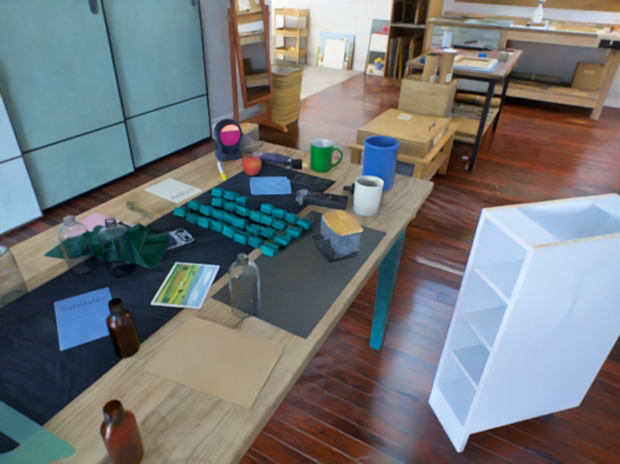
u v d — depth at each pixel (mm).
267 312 886
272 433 1464
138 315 866
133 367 758
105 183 2963
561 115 4905
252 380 738
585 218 1265
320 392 1611
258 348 800
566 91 4901
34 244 1069
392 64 5891
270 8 4118
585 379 1398
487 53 3760
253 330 843
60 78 2491
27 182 2461
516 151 3865
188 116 3529
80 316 856
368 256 1070
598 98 4709
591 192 3183
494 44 4942
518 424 1525
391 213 1265
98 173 2894
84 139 2733
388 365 1732
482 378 1247
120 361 768
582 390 1433
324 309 899
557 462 1411
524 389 1325
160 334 826
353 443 1443
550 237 1043
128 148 3053
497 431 1499
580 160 3727
